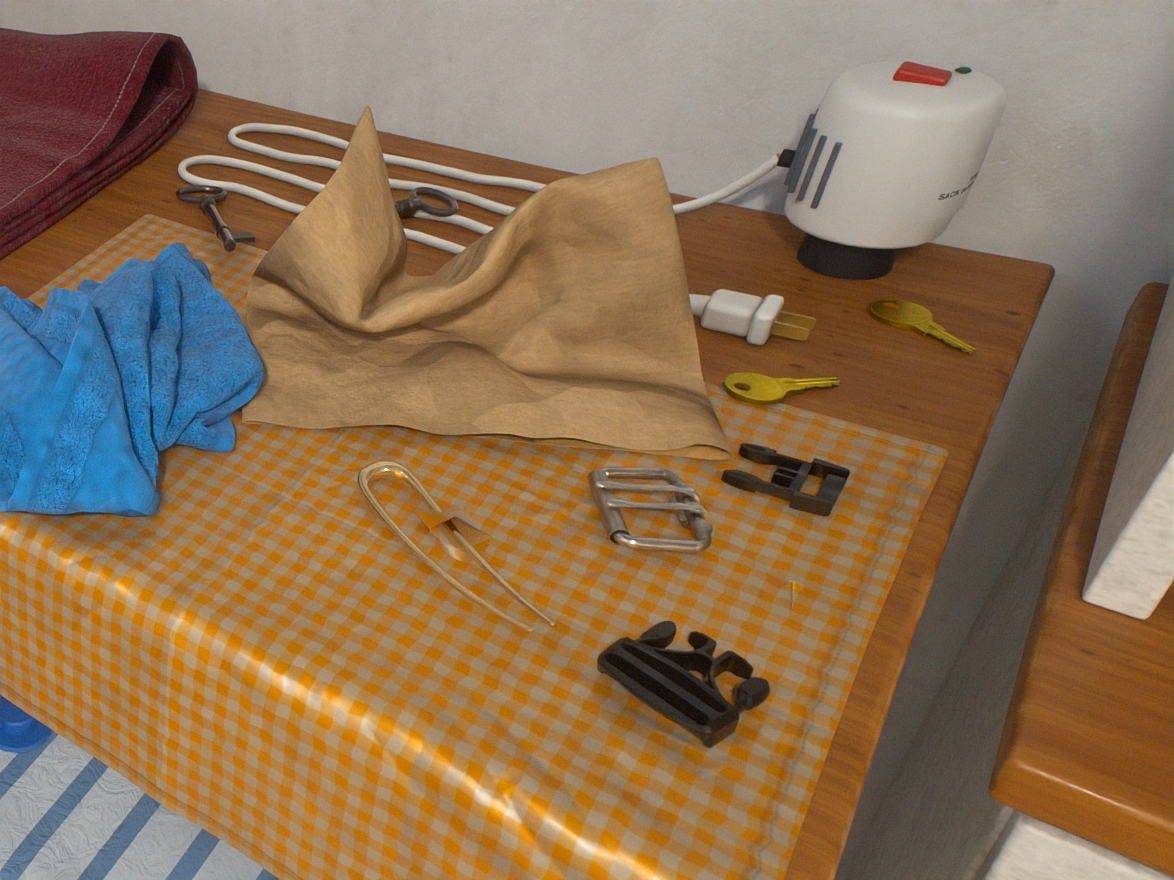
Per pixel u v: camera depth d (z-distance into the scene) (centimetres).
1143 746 49.8
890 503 60.4
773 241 80.2
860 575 56.8
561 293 70.1
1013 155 76.7
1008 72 75.4
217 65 106.0
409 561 58.1
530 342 70.2
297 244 69.5
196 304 72.5
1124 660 53.0
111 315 66.8
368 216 69.8
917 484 61.4
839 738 50.0
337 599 56.3
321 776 53.1
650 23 84.5
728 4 81.5
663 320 67.8
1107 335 78.0
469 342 70.1
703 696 50.3
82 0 112.3
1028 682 52.4
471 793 48.6
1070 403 80.4
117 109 91.0
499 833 48.2
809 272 77.1
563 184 67.3
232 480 63.3
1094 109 74.1
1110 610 55.1
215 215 84.3
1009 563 82.8
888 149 71.0
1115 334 77.8
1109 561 54.3
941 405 66.3
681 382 68.2
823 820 47.1
